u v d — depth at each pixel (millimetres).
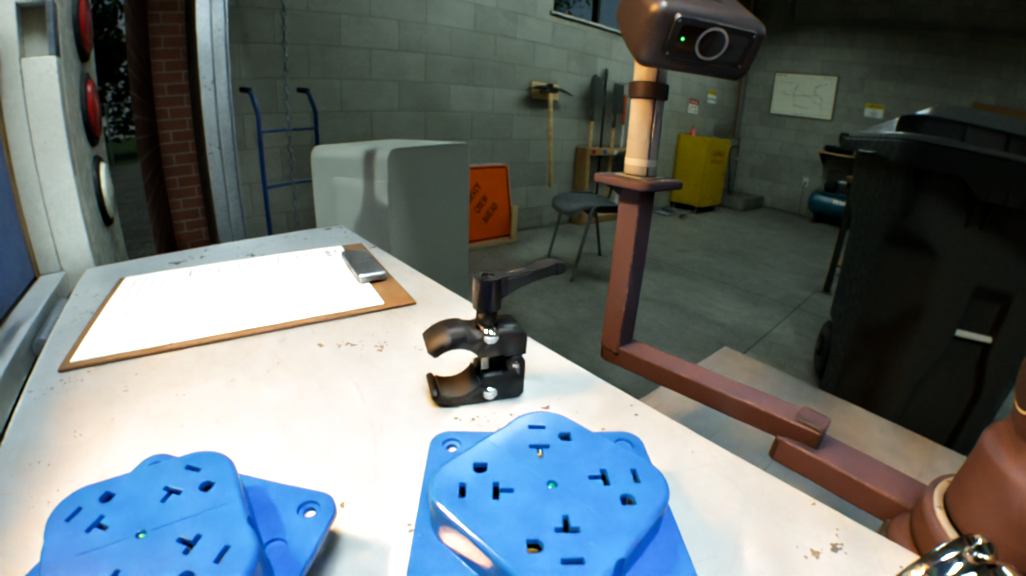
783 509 199
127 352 295
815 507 198
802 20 5039
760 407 327
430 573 140
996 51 3381
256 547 123
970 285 984
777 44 5403
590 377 317
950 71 3844
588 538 136
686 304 2487
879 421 512
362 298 417
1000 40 3311
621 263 391
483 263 3010
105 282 434
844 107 4953
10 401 252
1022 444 162
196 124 1639
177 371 286
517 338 272
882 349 1225
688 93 4987
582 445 181
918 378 1138
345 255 508
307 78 2363
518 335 272
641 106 336
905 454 447
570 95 3656
